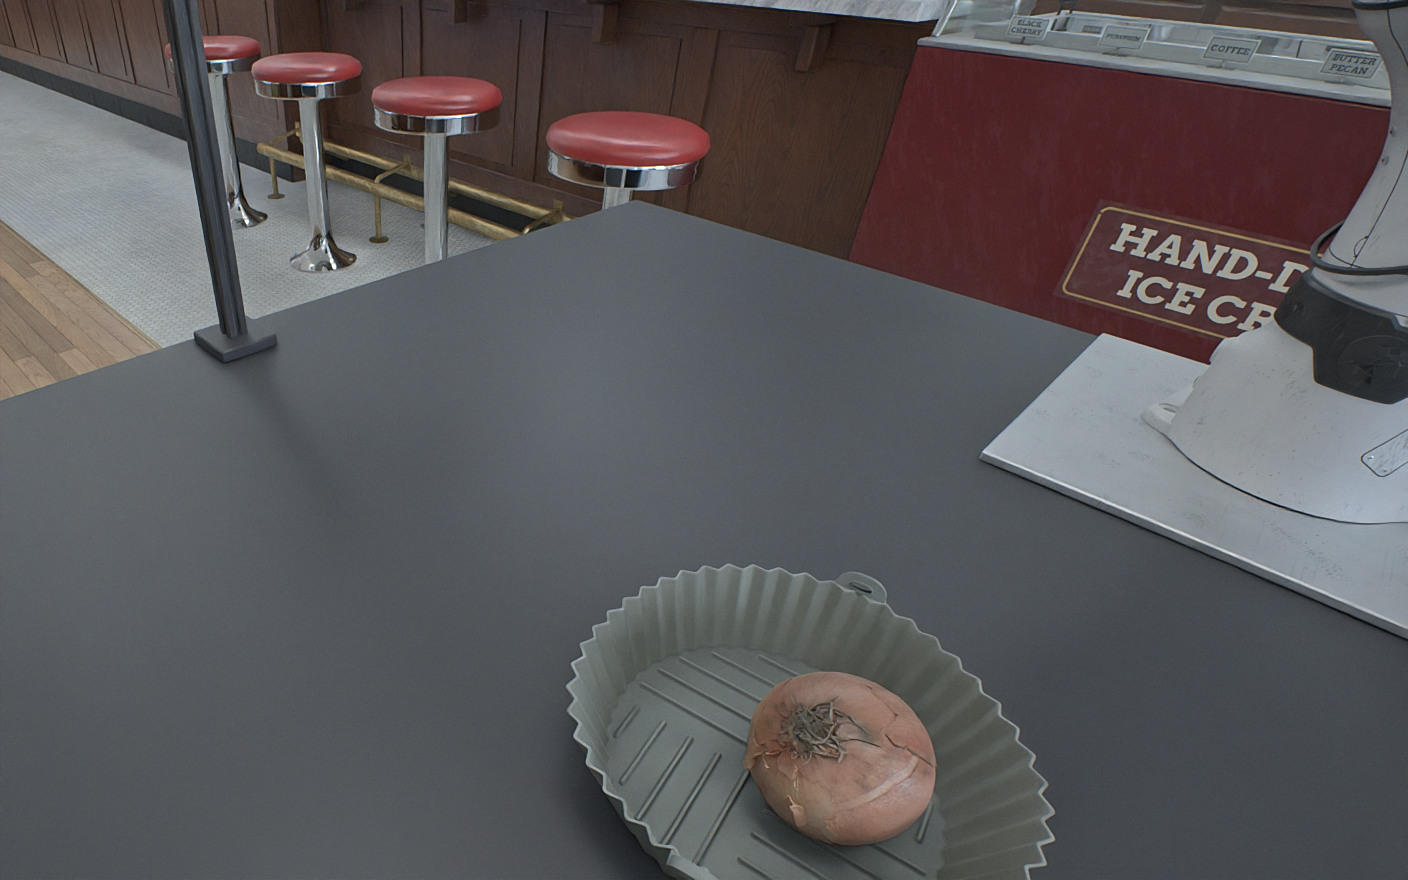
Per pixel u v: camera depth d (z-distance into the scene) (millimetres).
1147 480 555
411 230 3106
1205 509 527
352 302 823
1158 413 612
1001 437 600
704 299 832
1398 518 514
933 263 1717
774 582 425
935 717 376
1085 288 1523
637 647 417
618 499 549
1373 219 466
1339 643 439
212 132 623
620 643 406
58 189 3596
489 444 605
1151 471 564
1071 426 613
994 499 550
